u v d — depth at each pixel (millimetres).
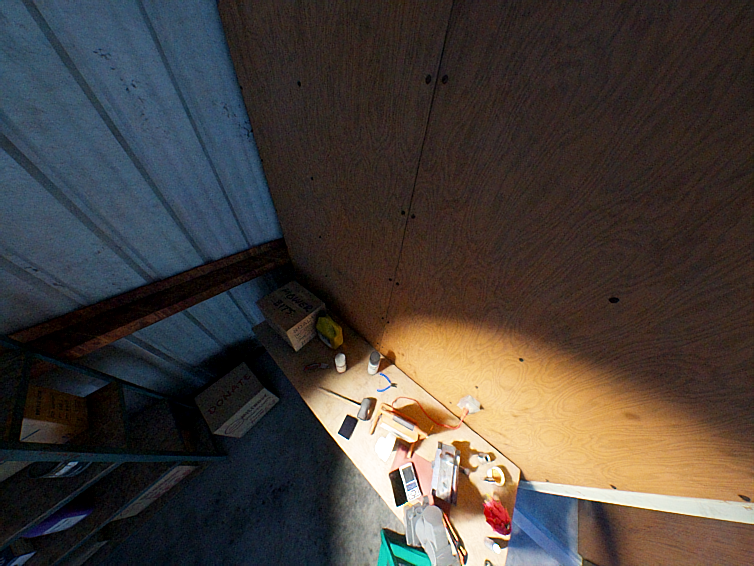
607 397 435
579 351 429
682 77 197
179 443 1054
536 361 519
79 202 725
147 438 1050
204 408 1262
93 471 689
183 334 1309
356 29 392
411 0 313
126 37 611
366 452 837
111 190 760
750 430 294
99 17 554
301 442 1488
